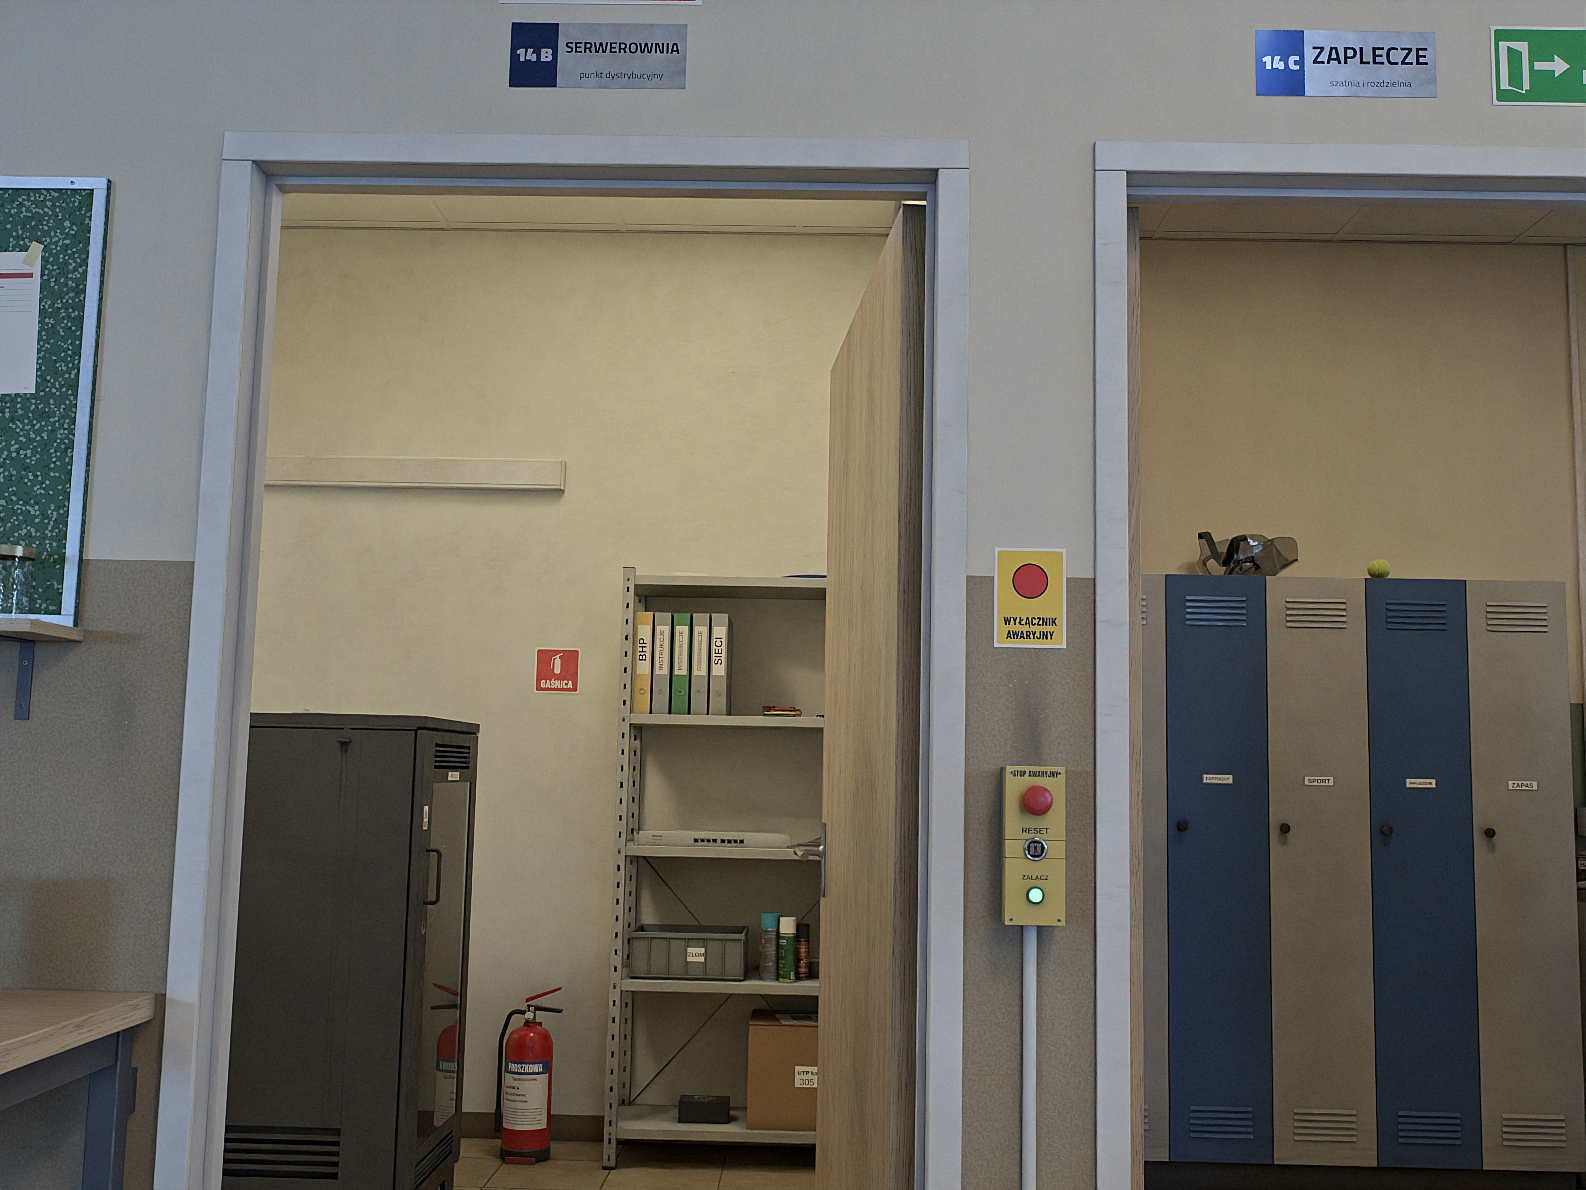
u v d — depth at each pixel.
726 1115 4.668
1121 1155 2.056
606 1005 4.965
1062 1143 2.071
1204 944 4.506
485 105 2.261
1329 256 5.200
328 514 5.174
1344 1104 4.444
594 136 2.239
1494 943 4.488
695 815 5.029
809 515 5.137
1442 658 4.588
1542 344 5.149
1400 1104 4.441
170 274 2.242
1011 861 2.056
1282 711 4.580
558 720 5.075
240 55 2.279
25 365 2.218
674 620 4.782
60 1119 2.105
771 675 5.077
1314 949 4.497
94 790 2.156
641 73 2.259
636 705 4.754
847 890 2.762
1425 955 4.488
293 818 3.790
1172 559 5.092
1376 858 4.524
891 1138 2.193
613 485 5.163
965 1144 2.074
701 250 5.252
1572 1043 4.450
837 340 5.204
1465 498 5.094
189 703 2.156
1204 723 4.581
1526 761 4.547
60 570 2.182
